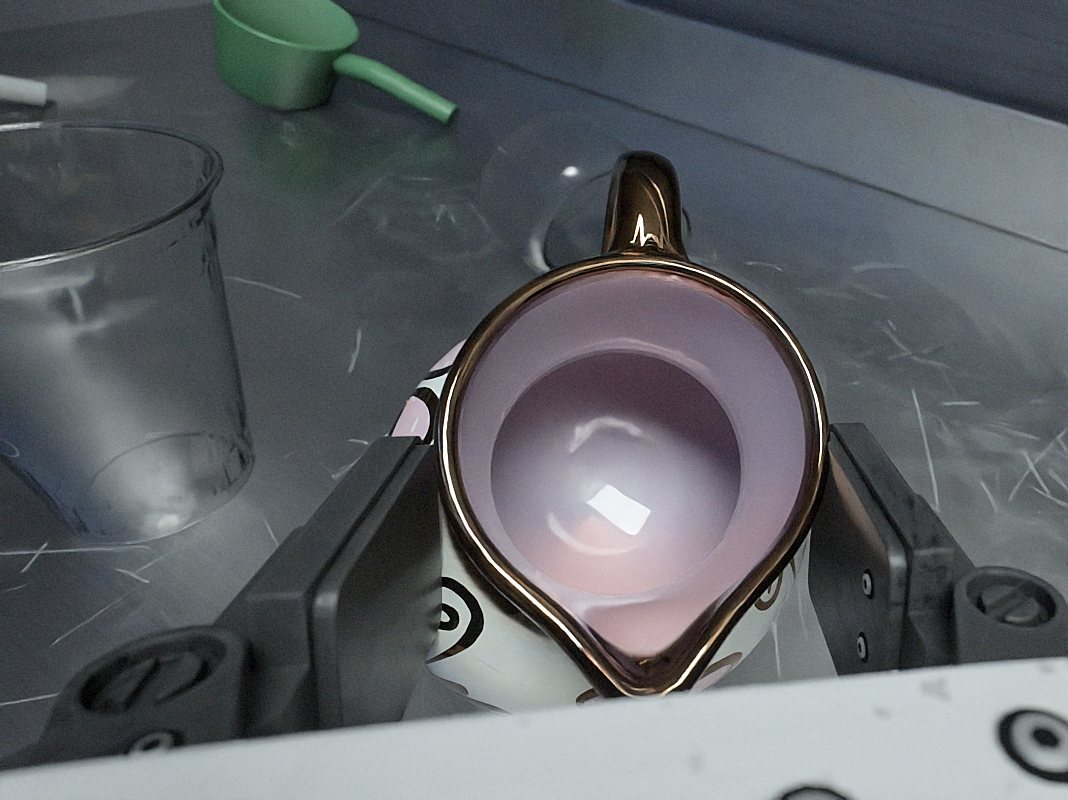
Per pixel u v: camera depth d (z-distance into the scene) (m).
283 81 0.532
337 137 0.533
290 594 0.070
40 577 0.246
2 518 0.261
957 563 0.096
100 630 0.235
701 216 0.508
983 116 0.519
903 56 0.554
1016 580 0.084
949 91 0.524
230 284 0.383
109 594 0.244
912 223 0.542
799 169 0.593
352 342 0.359
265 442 0.303
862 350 0.408
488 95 0.633
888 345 0.415
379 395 0.333
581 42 0.648
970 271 0.495
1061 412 0.386
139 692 0.062
